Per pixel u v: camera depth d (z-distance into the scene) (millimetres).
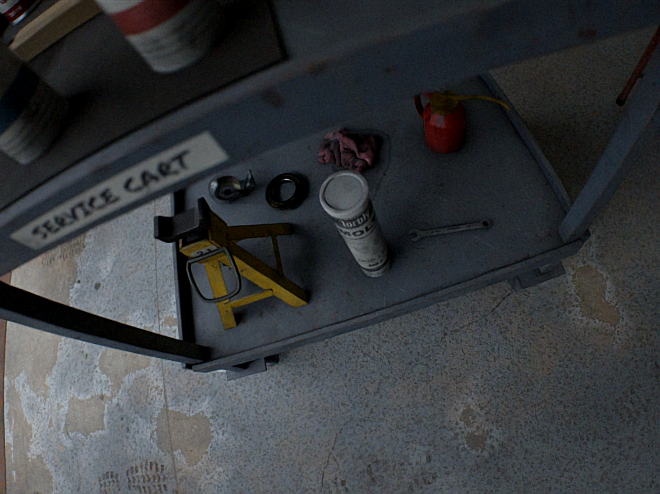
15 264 238
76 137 208
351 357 899
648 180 841
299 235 721
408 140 736
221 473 868
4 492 1004
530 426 728
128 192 208
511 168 653
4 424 1120
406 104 773
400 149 733
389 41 163
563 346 770
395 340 886
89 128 206
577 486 645
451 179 678
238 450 881
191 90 189
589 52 1039
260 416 901
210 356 675
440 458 756
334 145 761
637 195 838
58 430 1044
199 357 656
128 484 914
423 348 861
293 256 707
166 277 1146
